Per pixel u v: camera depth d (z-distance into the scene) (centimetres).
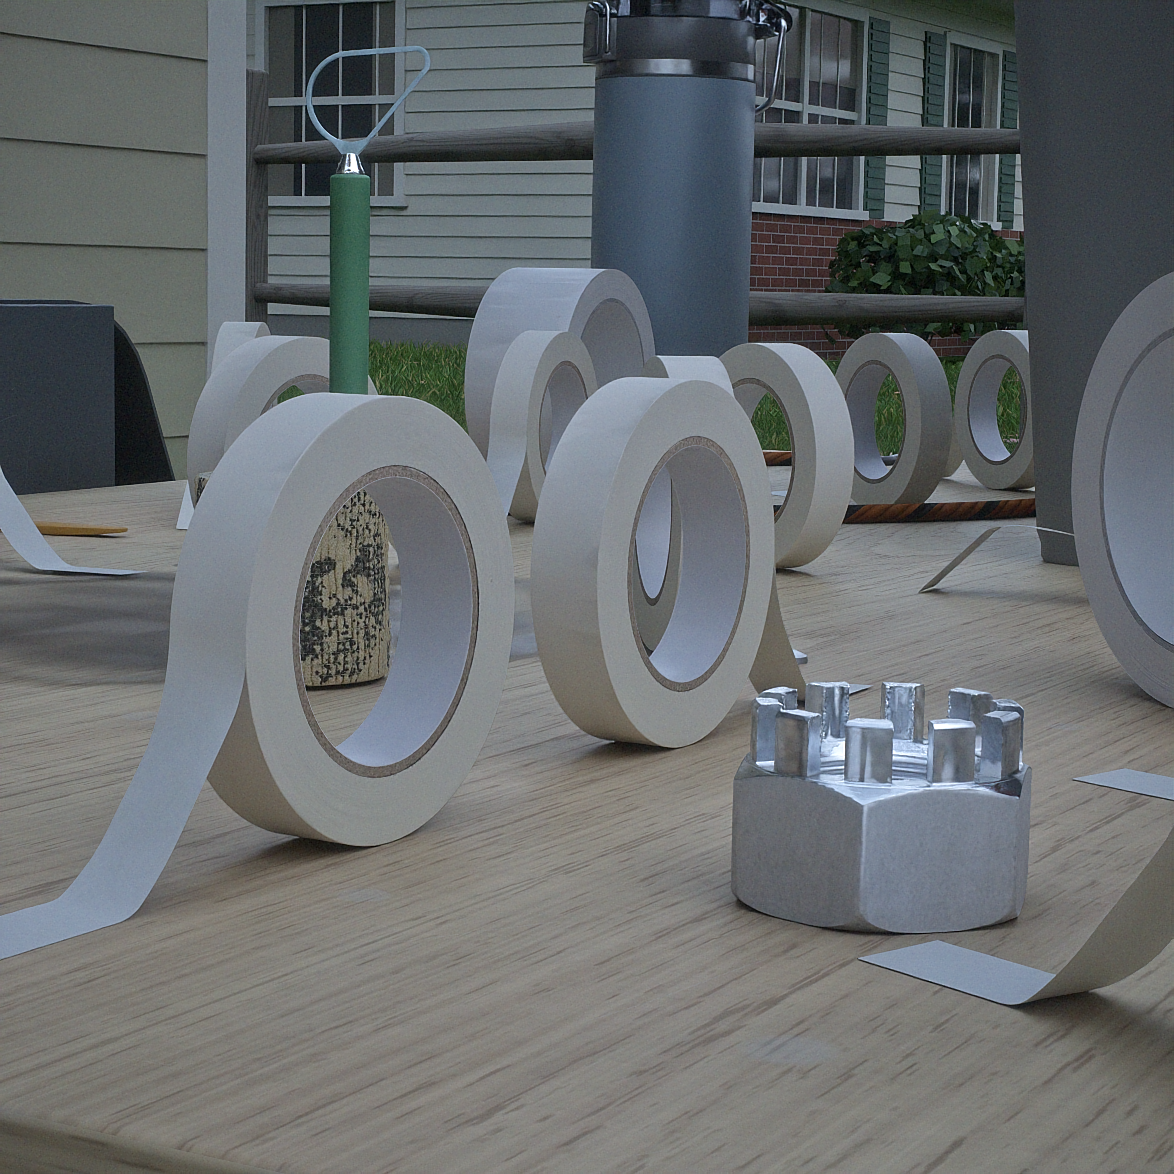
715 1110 32.0
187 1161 30.2
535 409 105.7
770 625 61.0
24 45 289.5
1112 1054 34.6
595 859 45.7
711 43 125.7
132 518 108.0
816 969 38.6
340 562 63.7
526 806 50.2
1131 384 64.9
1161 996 37.5
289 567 43.7
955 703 44.0
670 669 57.9
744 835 42.0
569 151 632.3
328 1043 34.5
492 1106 32.0
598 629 53.4
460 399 892.4
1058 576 92.3
